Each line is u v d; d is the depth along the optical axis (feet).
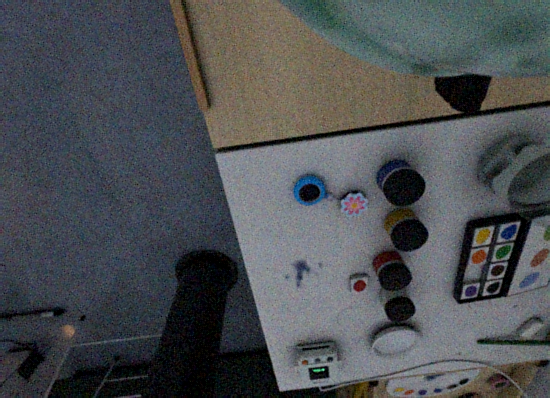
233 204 1.279
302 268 1.503
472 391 2.722
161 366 3.204
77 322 5.404
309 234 1.388
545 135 1.179
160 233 4.428
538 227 1.369
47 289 4.926
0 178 3.832
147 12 2.964
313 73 1.013
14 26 2.971
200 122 3.576
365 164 1.208
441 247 1.474
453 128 1.144
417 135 1.152
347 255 1.471
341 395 3.727
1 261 4.561
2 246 4.411
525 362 2.236
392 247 1.457
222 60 0.978
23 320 4.817
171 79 3.305
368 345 1.896
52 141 3.609
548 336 1.920
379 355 1.854
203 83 0.993
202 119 3.558
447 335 1.880
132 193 4.045
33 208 4.093
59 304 5.130
